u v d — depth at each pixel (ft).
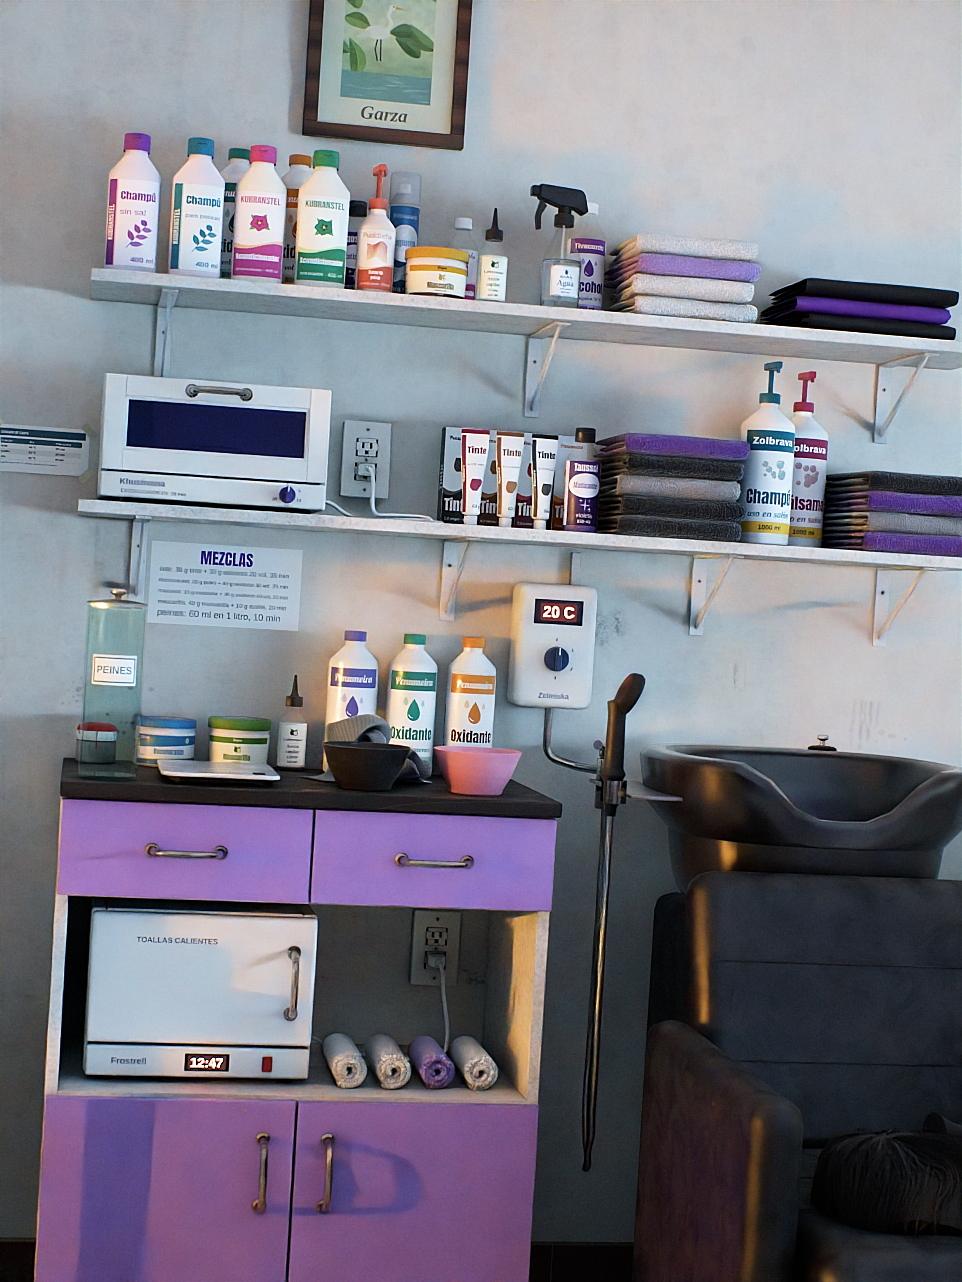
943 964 10.406
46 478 11.387
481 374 11.772
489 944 11.785
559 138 11.807
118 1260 10.254
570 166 11.823
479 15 11.711
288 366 11.589
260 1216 10.365
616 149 11.864
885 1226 8.643
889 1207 8.649
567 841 11.933
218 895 10.284
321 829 10.360
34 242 11.340
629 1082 12.036
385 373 11.681
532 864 10.544
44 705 11.420
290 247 11.259
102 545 11.447
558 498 11.622
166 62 11.430
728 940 10.244
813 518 11.745
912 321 11.443
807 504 11.728
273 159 10.977
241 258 10.946
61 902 10.220
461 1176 10.529
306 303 11.023
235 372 11.541
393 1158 10.468
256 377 11.561
